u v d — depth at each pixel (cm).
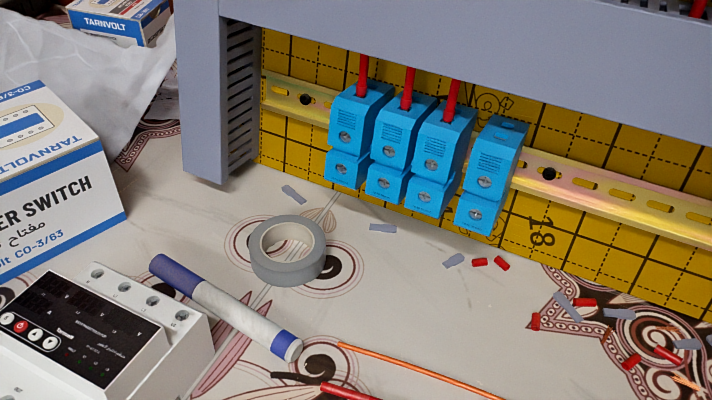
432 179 39.9
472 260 45.1
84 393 30.9
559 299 42.9
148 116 57.8
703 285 40.5
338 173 42.5
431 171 39.0
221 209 49.1
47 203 41.9
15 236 41.5
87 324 32.0
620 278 43.0
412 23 34.6
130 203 49.4
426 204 40.4
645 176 38.8
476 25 33.0
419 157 38.9
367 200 49.8
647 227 39.5
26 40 57.4
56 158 40.6
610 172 38.9
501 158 36.3
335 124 40.6
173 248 45.8
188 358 35.7
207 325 36.5
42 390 31.4
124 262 44.6
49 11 74.7
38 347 30.8
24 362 32.4
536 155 40.6
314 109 47.6
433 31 34.2
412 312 41.9
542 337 40.6
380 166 41.1
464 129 38.5
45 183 41.0
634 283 42.7
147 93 52.4
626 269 42.5
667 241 40.2
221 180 47.9
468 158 43.7
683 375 38.8
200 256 45.3
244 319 39.2
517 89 33.7
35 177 40.2
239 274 44.0
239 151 49.4
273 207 49.4
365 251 46.1
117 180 51.4
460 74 34.7
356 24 36.1
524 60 32.7
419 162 39.1
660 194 38.8
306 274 42.8
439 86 42.1
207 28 41.2
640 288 42.7
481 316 41.8
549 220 43.3
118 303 35.8
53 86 55.9
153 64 52.4
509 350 39.8
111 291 36.5
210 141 46.3
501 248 46.2
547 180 41.8
